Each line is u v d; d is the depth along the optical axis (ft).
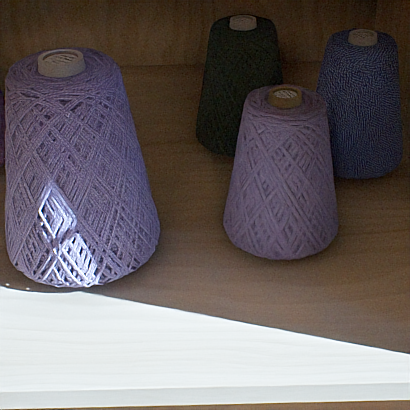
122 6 3.152
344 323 1.875
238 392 1.719
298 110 1.920
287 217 1.995
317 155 1.958
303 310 1.919
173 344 1.824
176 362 1.773
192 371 1.748
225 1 3.147
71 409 1.975
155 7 3.156
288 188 1.962
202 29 3.210
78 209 1.864
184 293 1.984
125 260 1.969
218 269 2.068
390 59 2.273
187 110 2.904
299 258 2.061
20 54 3.258
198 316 1.908
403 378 1.717
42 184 1.843
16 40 3.225
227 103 2.467
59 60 1.841
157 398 1.726
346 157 2.373
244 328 1.867
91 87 1.772
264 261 2.094
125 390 1.711
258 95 1.993
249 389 1.714
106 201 1.885
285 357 1.780
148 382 1.722
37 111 1.767
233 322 1.886
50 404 1.732
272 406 1.979
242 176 2.018
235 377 1.730
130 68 3.262
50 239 1.901
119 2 3.143
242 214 2.048
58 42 3.232
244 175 2.012
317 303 1.941
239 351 1.800
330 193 2.049
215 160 2.574
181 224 2.254
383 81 2.281
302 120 1.899
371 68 2.254
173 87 3.086
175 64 3.292
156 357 1.788
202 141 2.587
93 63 1.869
